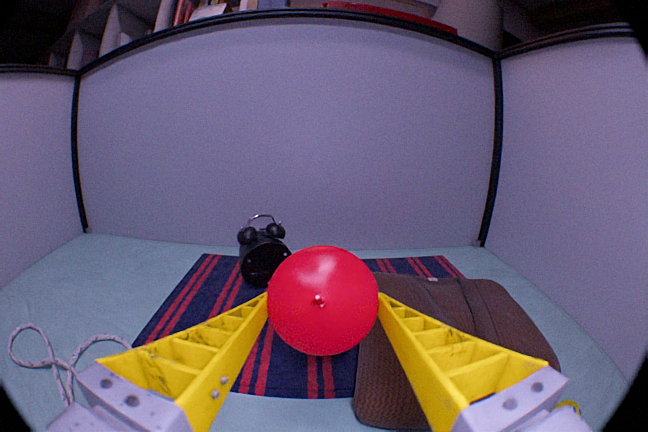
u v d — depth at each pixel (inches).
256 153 18.52
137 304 11.06
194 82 16.42
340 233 20.74
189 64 15.86
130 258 16.26
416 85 17.09
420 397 2.11
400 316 4.21
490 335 7.20
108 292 11.17
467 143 18.59
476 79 16.69
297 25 15.39
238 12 14.05
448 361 2.40
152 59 15.23
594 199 7.00
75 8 13.17
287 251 14.61
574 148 8.69
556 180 11.08
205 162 18.54
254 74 16.59
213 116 17.44
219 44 15.53
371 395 5.76
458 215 20.66
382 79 16.97
